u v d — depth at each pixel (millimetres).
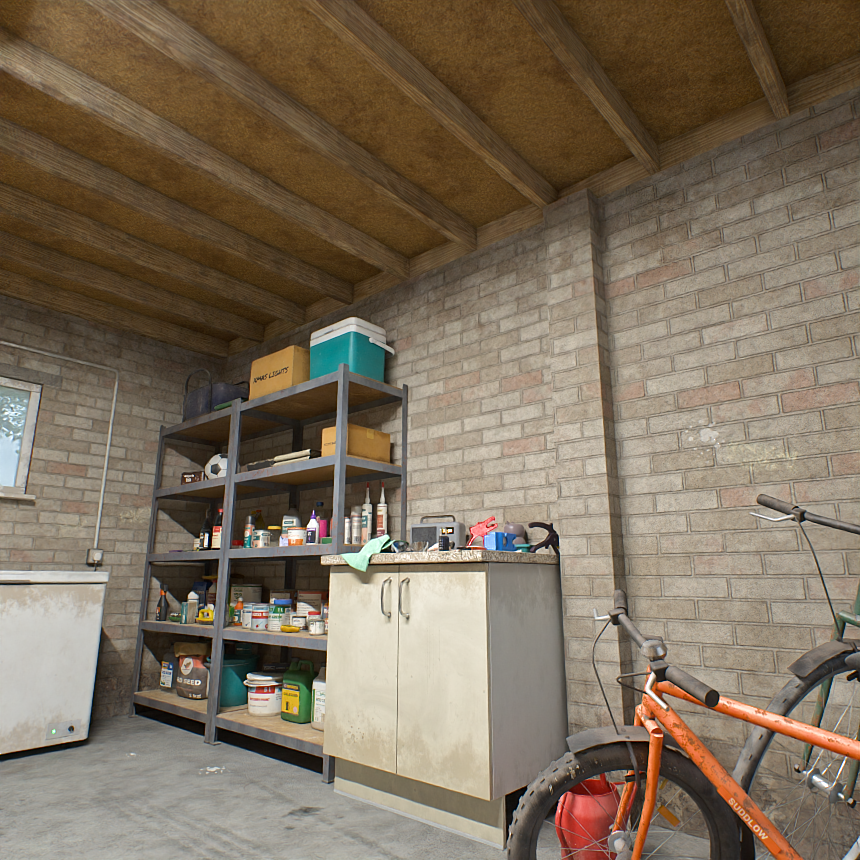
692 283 2317
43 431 3642
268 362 3432
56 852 1850
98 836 1966
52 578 3005
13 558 3428
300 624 3061
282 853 1847
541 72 2161
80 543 3699
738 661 1986
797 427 1996
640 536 2273
